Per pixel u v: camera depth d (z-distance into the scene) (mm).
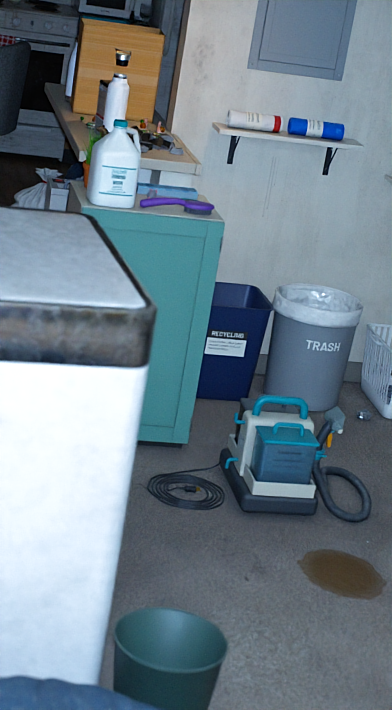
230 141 5089
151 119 5164
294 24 4968
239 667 3402
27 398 2732
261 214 5217
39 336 2690
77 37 5234
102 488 2848
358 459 4779
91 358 2735
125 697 2735
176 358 4433
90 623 2961
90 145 4365
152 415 4490
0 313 2653
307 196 5225
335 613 3732
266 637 3557
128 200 4249
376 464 4761
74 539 2876
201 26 4920
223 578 3820
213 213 4380
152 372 4435
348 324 5046
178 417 4502
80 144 4587
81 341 2716
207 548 3974
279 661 3454
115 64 5075
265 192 5188
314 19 4975
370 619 3730
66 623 2946
